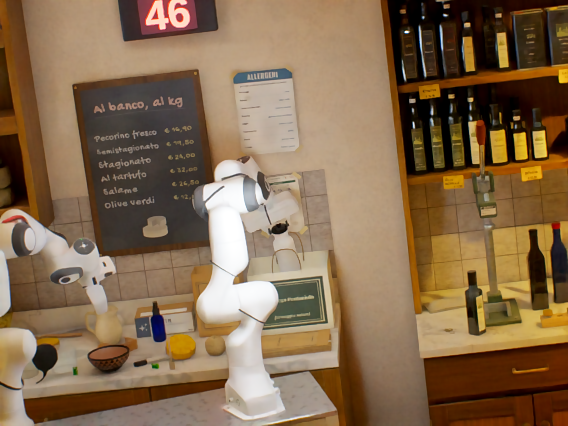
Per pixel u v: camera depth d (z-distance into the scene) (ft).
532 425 17.845
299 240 19.547
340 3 18.957
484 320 17.887
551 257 18.485
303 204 19.452
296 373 17.867
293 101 19.181
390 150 19.313
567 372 17.705
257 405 16.543
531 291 18.401
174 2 18.852
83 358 18.739
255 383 16.660
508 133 18.905
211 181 19.373
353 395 19.977
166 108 19.198
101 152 19.331
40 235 16.965
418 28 18.311
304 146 19.328
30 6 19.054
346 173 19.385
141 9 18.879
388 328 19.782
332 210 19.486
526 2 18.862
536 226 19.427
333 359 17.811
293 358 17.890
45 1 19.037
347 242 19.565
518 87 19.077
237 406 16.742
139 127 19.255
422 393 19.949
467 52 18.364
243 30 19.053
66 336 19.535
